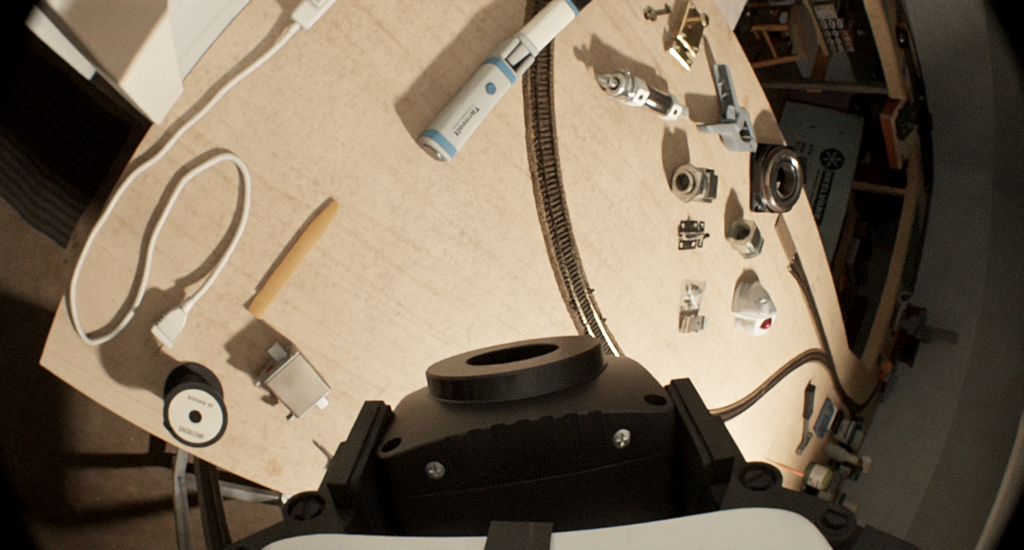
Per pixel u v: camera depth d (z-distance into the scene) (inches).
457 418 4.70
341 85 16.14
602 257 25.34
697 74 27.38
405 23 16.91
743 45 100.58
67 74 32.95
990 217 90.05
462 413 4.78
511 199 21.41
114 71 5.06
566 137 22.47
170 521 48.87
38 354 36.08
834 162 102.48
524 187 21.68
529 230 22.31
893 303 82.02
